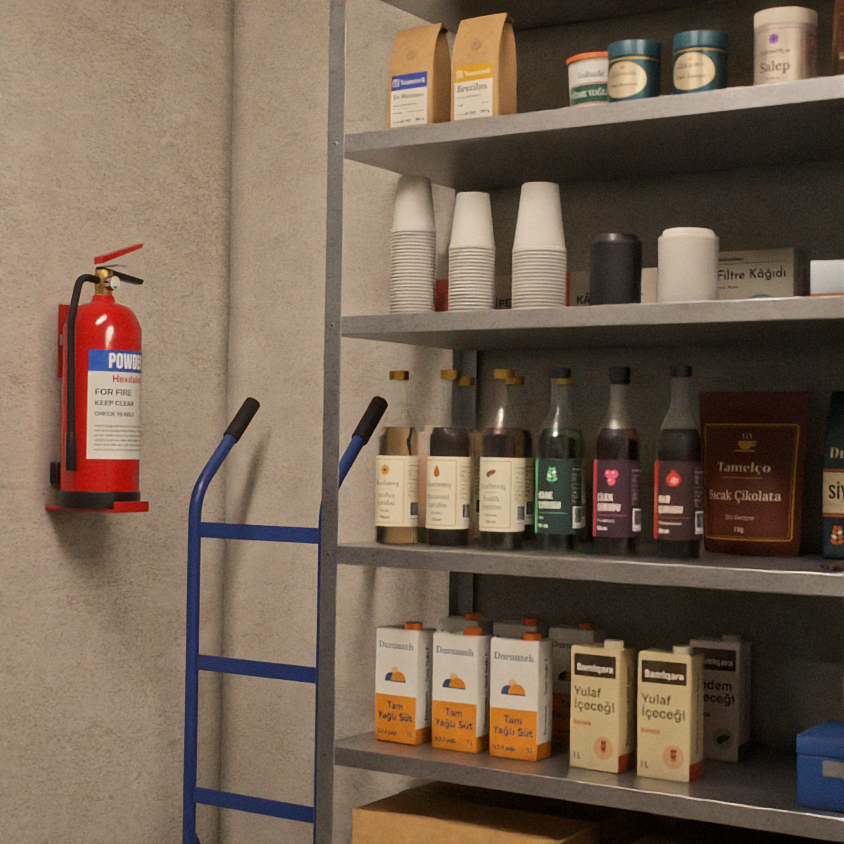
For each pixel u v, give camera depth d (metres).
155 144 3.204
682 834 2.616
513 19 2.923
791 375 2.712
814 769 2.242
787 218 2.722
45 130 2.951
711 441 2.644
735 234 2.773
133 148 3.150
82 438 2.870
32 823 2.932
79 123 3.025
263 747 3.323
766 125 2.398
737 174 2.774
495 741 2.585
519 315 2.480
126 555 3.139
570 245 2.951
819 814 2.209
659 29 2.862
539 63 2.996
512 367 3.014
